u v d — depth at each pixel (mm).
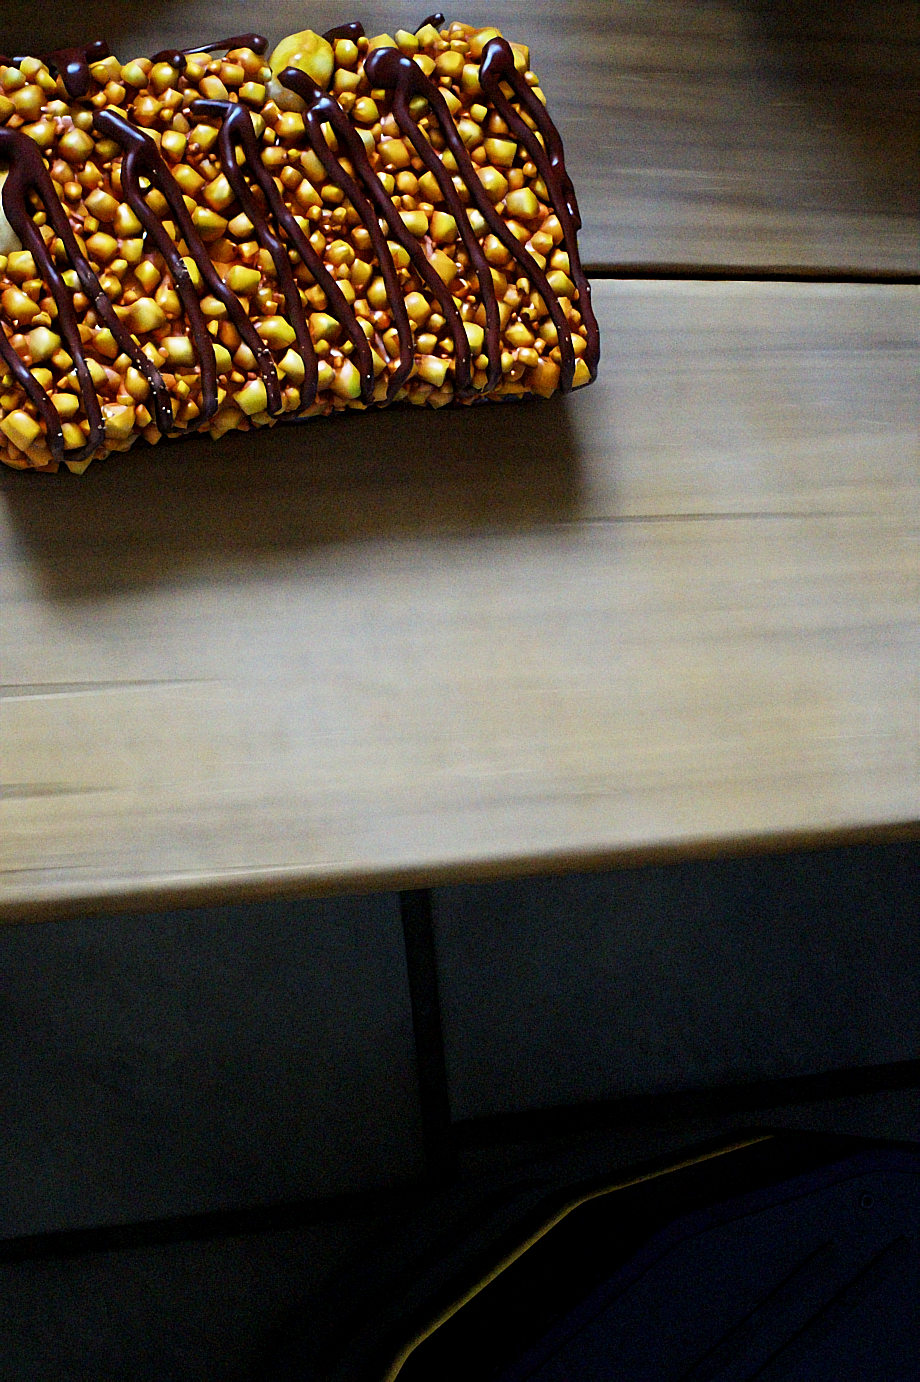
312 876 379
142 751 371
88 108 363
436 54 384
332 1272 1320
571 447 402
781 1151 1178
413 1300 1194
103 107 362
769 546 414
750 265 419
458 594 392
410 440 392
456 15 404
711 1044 1417
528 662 395
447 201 379
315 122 371
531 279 383
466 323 380
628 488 405
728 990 1424
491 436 397
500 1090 1366
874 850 1470
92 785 367
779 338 419
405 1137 1343
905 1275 1149
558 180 386
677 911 1418
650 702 403
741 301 417
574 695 398
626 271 412
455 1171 1359
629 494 405
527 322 385
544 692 396
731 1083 1423
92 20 380
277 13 392
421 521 391
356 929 1346
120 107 364
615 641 401
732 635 409
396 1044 1347
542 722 395
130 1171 1286
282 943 1330
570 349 383
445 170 378
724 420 413
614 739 399
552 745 395
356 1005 1341
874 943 1463
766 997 1433
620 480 405
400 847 384
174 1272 1289
